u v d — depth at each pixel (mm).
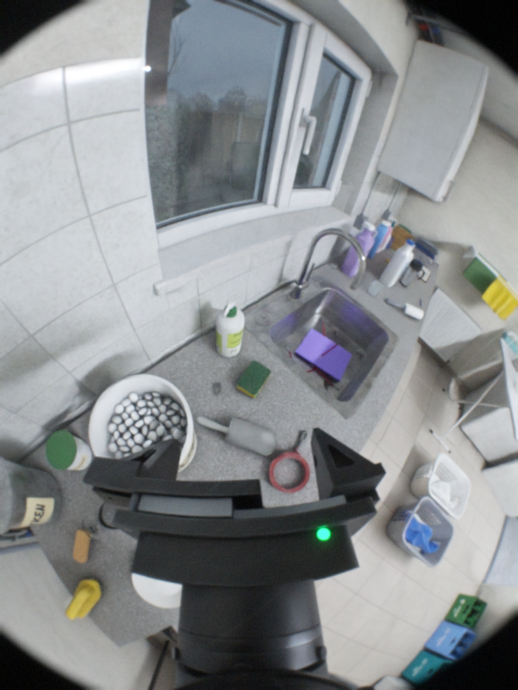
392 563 838
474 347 1538
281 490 461
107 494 76
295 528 56
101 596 214
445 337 1738
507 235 821
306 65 262
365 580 783
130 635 155
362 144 626
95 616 164
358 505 59
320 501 70
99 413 349
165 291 464
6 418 294
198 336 733
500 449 1078
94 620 153
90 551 288
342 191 856
